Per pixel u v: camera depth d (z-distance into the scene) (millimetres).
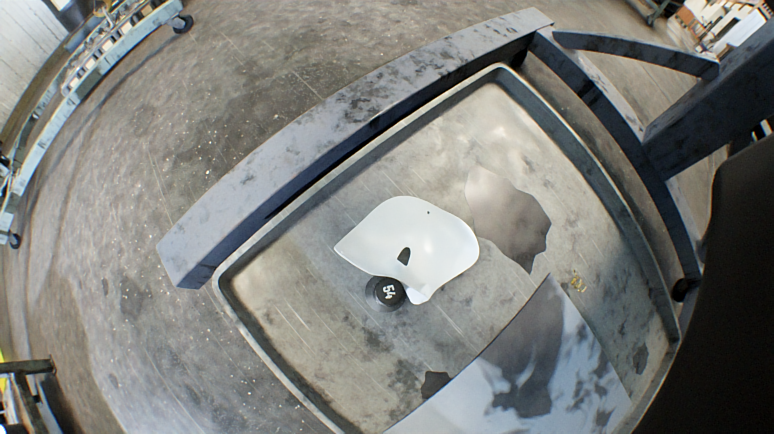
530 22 522
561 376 361
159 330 474
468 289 404
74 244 495
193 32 729
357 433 328
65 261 473
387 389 361
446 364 374
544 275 413
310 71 659
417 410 349
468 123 476
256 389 464
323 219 422
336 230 419
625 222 428
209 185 570
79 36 814
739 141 151
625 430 291
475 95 495
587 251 426
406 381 366
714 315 55
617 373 359
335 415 334
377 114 411
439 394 356
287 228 411
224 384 459
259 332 366
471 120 478
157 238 531
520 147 470
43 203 513
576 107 685
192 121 614
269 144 392
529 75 700
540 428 333
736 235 59
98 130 611
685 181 676
